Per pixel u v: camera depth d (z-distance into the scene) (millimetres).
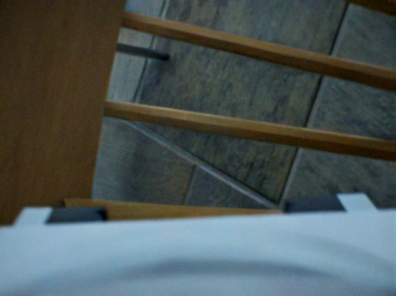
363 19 1575
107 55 653
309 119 1641
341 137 772
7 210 626
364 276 70
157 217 679
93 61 648
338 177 1586
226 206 1754
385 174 1523
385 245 115
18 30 612
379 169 1532
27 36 617
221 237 71
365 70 767
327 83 1616
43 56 626
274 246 70
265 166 1696
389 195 1515
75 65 640
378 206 1528
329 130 1606
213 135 1789
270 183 1685
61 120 641
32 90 626
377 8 759
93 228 127
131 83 1959
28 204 635
